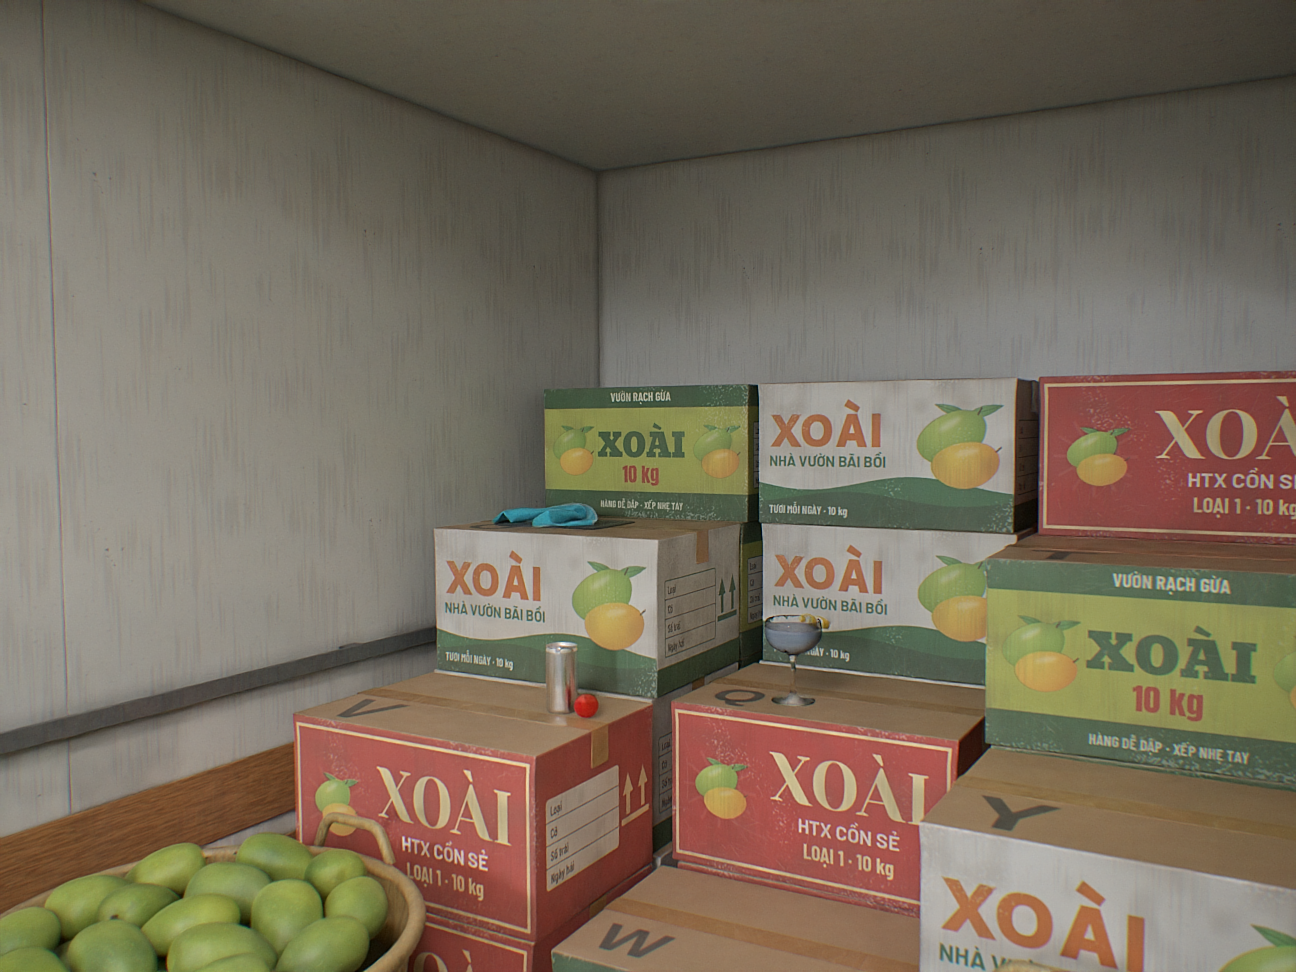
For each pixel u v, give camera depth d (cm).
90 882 141.6
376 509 212.0
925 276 239.0
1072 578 156.7
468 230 234.2
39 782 154.6
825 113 227.1
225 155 179.6
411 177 218.4
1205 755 149.6
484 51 188.3
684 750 189.7
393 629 216.9
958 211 234.8
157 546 170.2
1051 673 158.8
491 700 191.3
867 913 170.1
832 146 247.7
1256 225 207.8
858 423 209.3
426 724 176.1
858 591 211.1
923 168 238.0
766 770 182.0
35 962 120.5
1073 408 190.1
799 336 254.0
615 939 162.0
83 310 158.7
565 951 158.4
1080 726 157.3
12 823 151.4
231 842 183.8
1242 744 147.4
